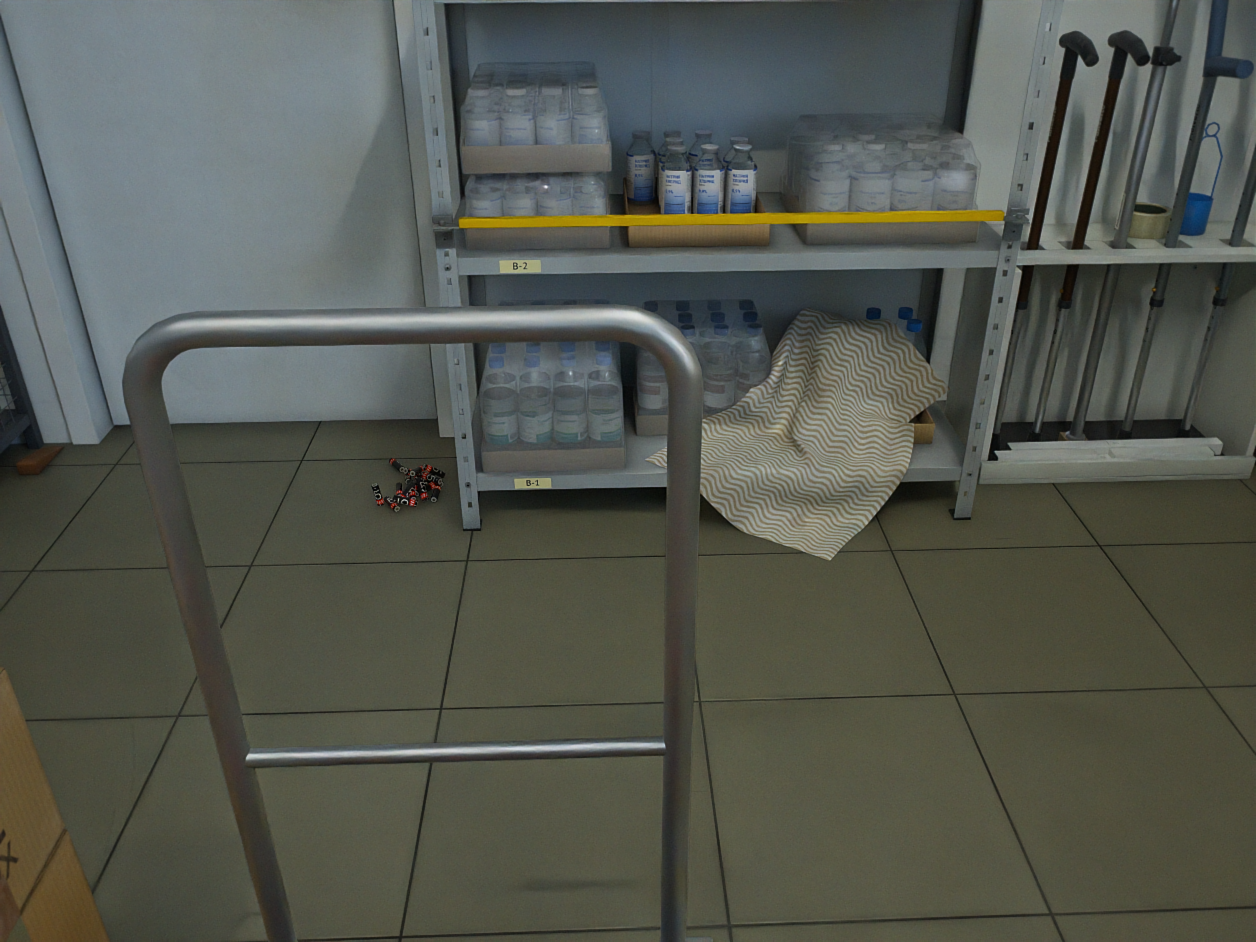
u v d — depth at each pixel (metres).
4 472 2.273
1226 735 1.578
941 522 2.092
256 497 2.180
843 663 1.723
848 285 2.279
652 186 2.053
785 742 1.568
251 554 2.000
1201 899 1.328
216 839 1.413
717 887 1.345
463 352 1.883
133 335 2.336
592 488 2.209
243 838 0.932
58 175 2.161
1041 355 2.356
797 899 1.329
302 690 1.669
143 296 2.293
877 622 1.816
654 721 1.607
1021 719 1.609
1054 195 2.199
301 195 2.200
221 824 1.436
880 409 2.155
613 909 1.317
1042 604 1.859
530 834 1.420
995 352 1.923
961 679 1.688
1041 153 2.155
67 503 2.161
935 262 1.837
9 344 2.250
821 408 2.081
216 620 0.828
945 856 1.387
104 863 1.380
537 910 1.316
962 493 2.070
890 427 2.094
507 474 2.021
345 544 2.028
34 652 1.751
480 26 1.996
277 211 2.214
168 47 2.050
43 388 2.324
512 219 1.744
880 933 1.287
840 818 1.442
